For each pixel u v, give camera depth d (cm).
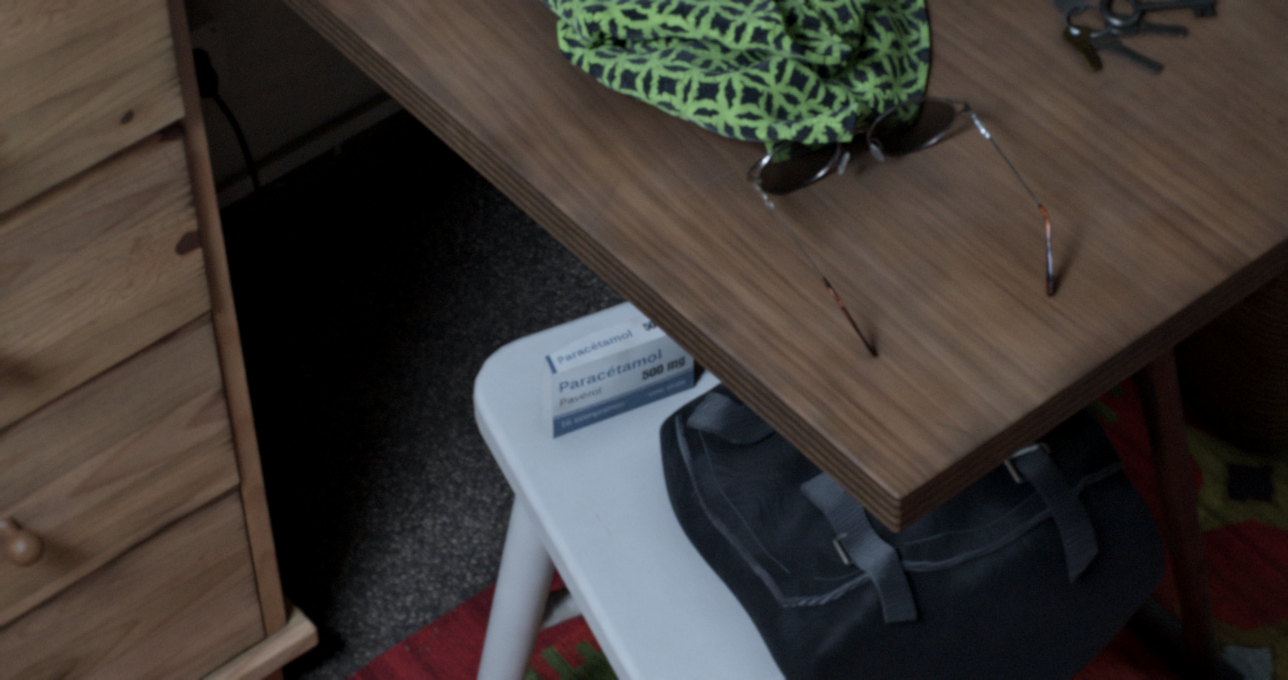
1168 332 164.3
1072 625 186.4
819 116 167.0
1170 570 245.6
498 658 220.4
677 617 187.0
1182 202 169.0
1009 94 175.0
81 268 194.7
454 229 273.2
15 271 191.0
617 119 174.2
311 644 233.2
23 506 204.5
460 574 247.1
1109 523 184.2
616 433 197.0
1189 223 167.9
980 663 184.3
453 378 261.2
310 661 241.5
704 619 186.9
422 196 276.0
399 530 250.2
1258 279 167.8
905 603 180.0
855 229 168.0
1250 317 241.4
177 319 203.4
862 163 171.5
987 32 178.6
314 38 259.6
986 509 183.7
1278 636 241.0
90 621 216.5
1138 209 168.7
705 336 163.3
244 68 256.1
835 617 181.0
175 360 206.2
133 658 222.2
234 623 227.7
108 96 186.4
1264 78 175.5
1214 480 251.8
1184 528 201.6
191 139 195.8
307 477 254.2
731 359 162.2
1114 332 162.6
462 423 257.8
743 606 185.5
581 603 189.9
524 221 273.7
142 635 221.3
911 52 176.6
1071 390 160.8
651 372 196.4
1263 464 252.8
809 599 181.7
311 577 247.1
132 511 212.2
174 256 199.7
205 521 218.6
